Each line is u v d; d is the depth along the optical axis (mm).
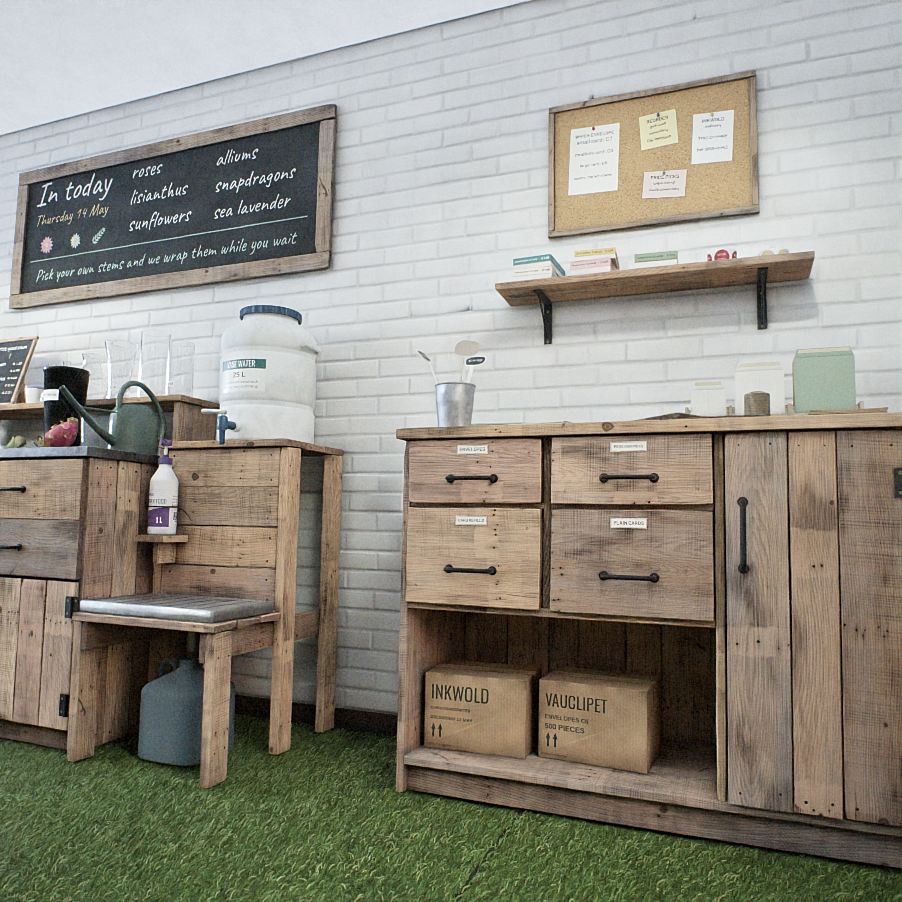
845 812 1438
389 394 2412
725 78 2084
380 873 1408
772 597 1515
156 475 2196
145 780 1852
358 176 2533
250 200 2675
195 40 2580
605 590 1640
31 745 2115
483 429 1767
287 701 2110
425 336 2386
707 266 1910
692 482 1593
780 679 1496
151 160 2874
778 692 1495
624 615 1621
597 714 1756
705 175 2089
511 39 2364
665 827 1591
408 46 2504
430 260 2404
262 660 2503
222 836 1545
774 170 2033
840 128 1978
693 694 1969
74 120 3077
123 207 2906
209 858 1434
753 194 2029
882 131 1939
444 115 2430
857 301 1930
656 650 2014
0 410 2760
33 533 2127
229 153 2732
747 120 2059
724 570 1573
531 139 2309
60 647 2051
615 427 1651
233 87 2773
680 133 2125
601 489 1663
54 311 3017
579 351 2191
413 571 1815
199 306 2741
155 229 2833
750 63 2080
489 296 2312
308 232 2569
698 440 1596
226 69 2746
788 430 1545
